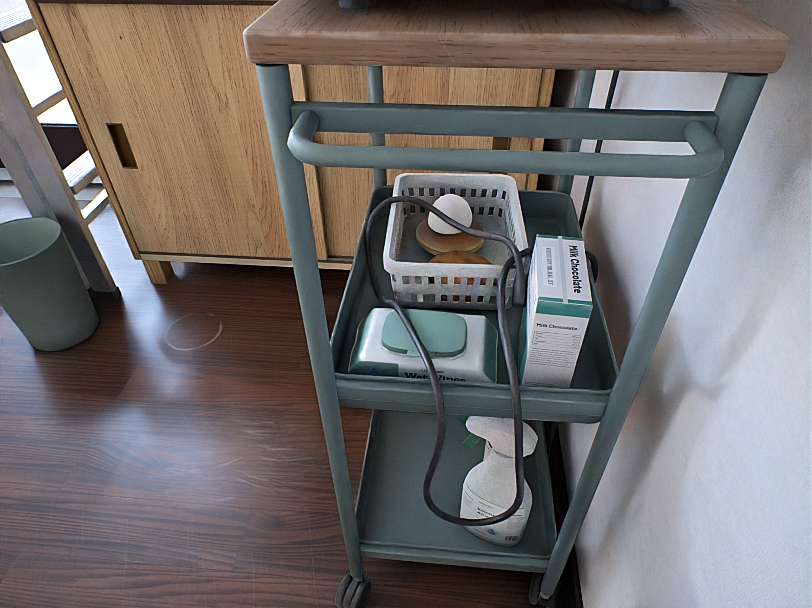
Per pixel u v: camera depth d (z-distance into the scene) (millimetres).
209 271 1366
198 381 1090
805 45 312
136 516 875
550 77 916
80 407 1044
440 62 287
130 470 938
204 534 851
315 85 985
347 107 314
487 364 522
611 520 615
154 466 944
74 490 911
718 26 280
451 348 516
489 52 281
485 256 704
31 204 1121
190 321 1226
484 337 542
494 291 596
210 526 860
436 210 647
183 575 804
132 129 1056
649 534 503
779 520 312
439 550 704
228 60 951
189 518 871
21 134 1016
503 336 504
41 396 1065
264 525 861
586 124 307
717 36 268
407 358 520
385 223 771
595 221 754
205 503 890
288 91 312
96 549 835
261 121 1020
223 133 1043
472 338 539
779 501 313
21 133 1015
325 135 1046
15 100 972
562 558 644
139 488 912
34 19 933
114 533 854
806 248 302
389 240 606
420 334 531
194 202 1154
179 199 1152
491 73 942
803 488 293
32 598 782
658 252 518
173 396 1062
